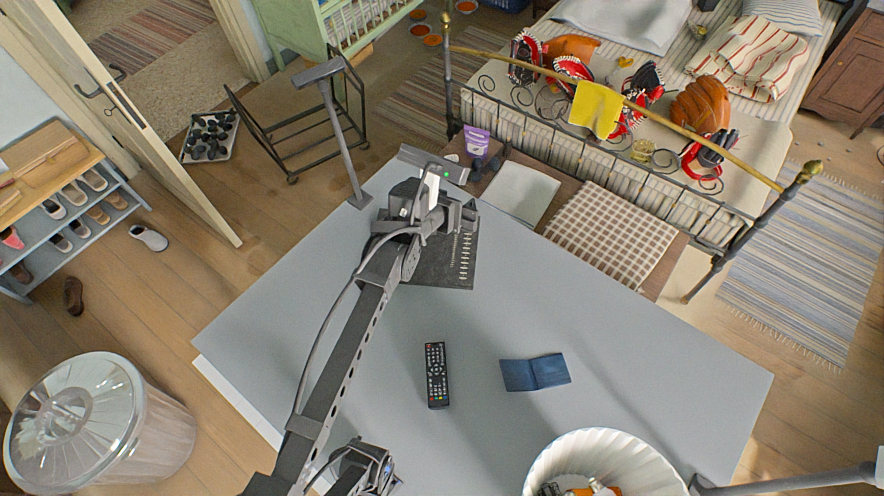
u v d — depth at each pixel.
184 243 2.421
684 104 1.895
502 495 0.949
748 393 1.039
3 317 2.222
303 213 2.499
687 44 2.263
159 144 1.750
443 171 0.727
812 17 2.199
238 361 1.124
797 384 1.918
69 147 2.087
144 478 1.671
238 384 1.093
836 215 2.362
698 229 1.800
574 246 1.541
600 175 1.920
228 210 2.530
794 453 1.776
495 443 1.004
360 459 0.811
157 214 2.534
